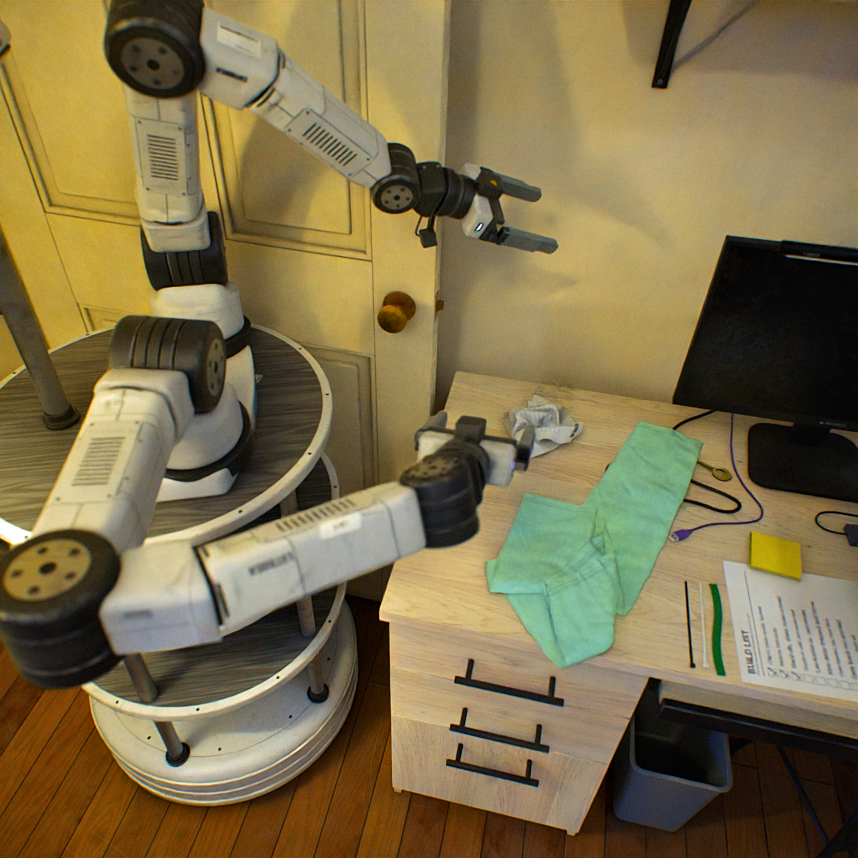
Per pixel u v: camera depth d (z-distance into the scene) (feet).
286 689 5.025
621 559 3.734
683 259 4.346
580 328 4.821
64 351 4.144
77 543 1.949
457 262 4.702
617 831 4.990
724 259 3.545
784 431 4.486
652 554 3.764
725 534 3.891
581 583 3.534
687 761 5.099
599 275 4.538
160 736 4.754
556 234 4.423
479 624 3.429
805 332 3.708
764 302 3.650
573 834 4.947
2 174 4.351
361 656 5.966
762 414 4.093
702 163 3.962
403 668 3.870
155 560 1.962
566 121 3.977
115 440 2.368
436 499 2.216
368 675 5.838
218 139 3.873
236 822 4.978
